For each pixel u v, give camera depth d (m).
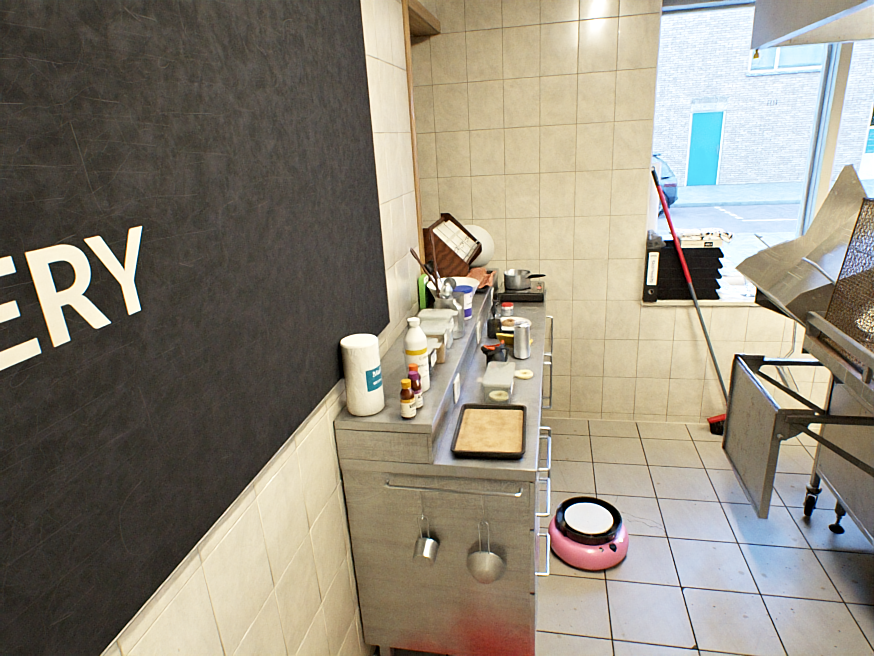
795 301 1.844
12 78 0.644
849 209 2.222
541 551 2.522
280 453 1.336
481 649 1.839
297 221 1.361
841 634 2.034
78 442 0.740
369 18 1.932
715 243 3.121
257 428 1.188
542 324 2.750
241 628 1.175
